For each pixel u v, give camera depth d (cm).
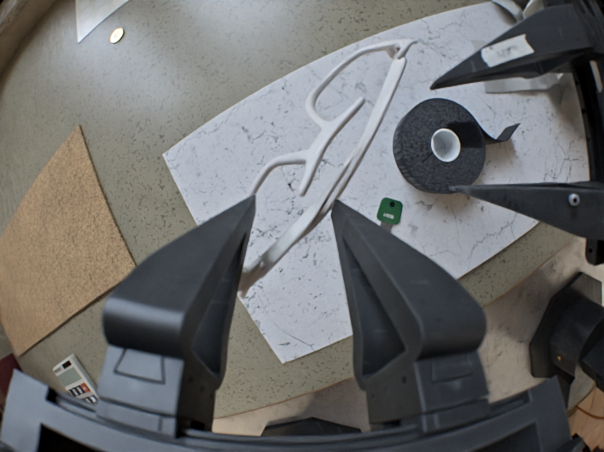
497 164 22.0
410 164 20.3
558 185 9.5
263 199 24.2
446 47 20.7
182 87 23.4
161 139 24.3
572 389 26.2
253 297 25.6
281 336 26.0
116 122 24.4
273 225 24.4
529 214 7.9
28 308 29.7
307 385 26.9
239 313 26.2
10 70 24.4
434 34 20.5
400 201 23.1
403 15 20.7
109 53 23.2
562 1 5.8
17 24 20.1
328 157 23.2
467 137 19.6
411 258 7.3
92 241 26.2
